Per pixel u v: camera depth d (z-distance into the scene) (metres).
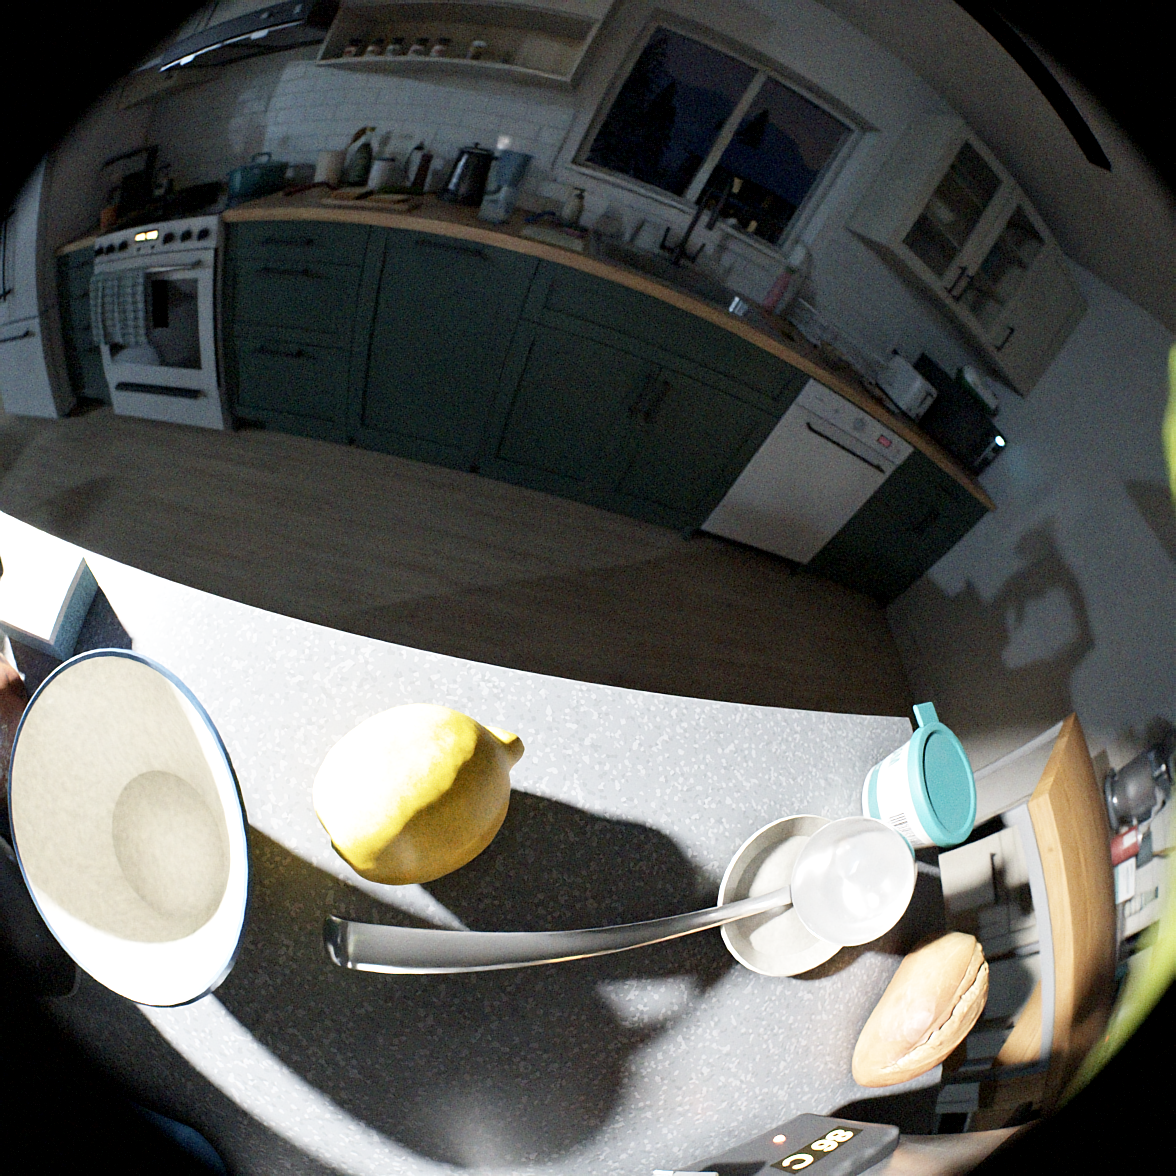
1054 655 1.222
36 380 0.645
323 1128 0.060
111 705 0.116
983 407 1.534
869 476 1.591
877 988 0.199
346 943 0.111
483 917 0.180
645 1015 0.167
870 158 0.993
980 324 1.224
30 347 0.506
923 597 2.053
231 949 0.080
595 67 0.837
